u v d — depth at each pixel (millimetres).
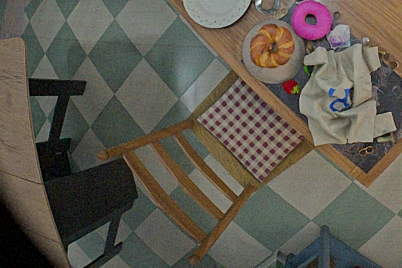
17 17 1670
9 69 875
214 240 694
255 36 806
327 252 1163
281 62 799
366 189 1489
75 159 1489
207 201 835
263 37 802
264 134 1099
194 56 1632
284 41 806
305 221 1452
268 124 1108
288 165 1105
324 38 900
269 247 1414
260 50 792
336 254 1312
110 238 1211
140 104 1577
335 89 791
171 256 1378
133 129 1545
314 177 1505
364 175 822
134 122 1554
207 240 675
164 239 1404
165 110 1572
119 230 1399
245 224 1444
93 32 1658
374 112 825
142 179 689
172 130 980
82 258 1316
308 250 1318
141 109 1571
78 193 988
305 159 1525
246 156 1085
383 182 1495
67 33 1655
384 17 911
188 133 1548
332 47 887
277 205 1471
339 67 846
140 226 1415
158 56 1631
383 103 862
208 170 978
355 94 807
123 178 1378
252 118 1111
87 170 1112
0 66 876
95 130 1536
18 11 1680
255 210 1463
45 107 1552
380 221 1447
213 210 817
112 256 1249
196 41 1648
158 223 1426
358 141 794
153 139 862
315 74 814
